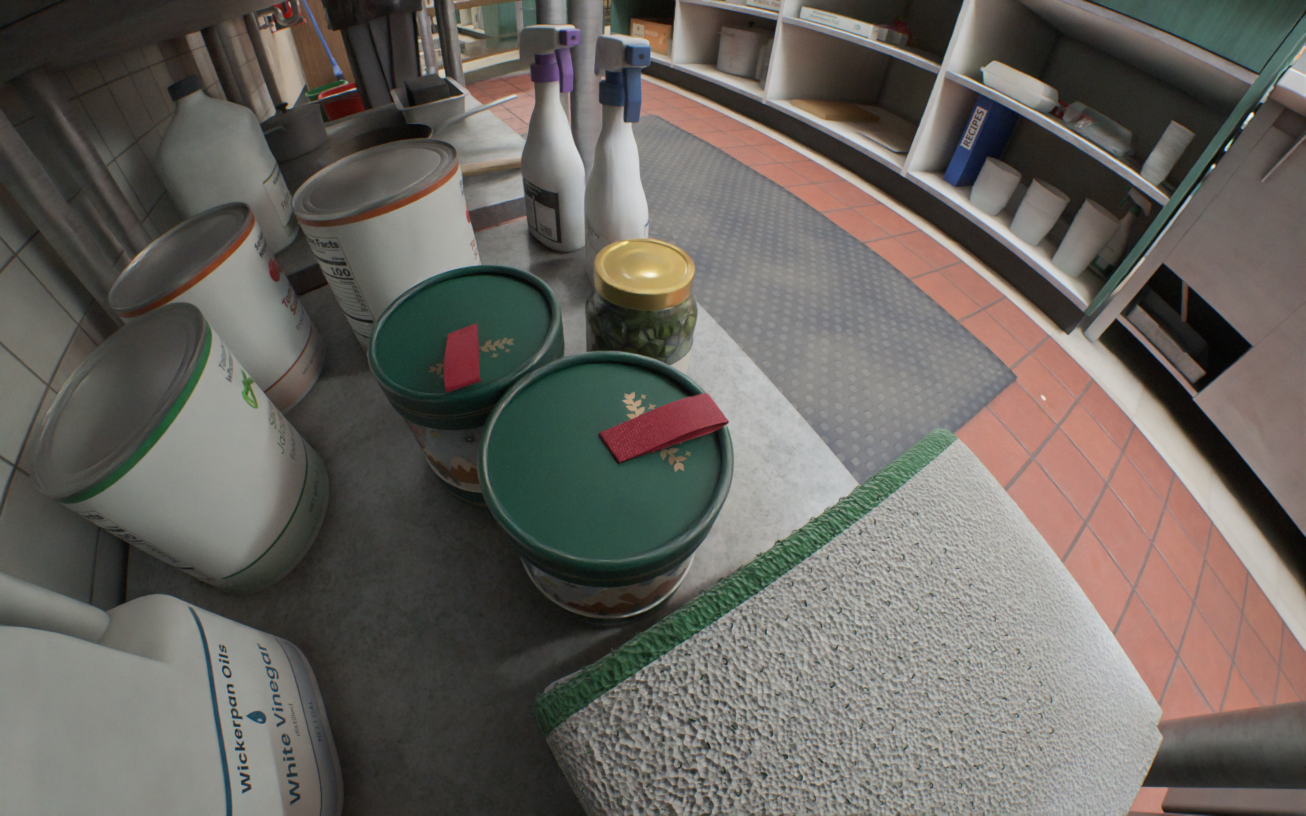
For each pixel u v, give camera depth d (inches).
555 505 7.76
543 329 10.33
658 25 69.92
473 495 12.43
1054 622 5.51
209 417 7.93
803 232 38.42
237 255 10.88
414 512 13.09
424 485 13.65
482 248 21.53
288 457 11.12
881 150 45.50
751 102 59.66
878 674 5.38
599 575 7.14
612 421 8.86
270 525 10.33
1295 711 2.62
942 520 6.70
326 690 9.71
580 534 7.47
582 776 4.76
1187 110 23.41
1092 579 19.41
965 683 5.19
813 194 44.69
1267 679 13.15
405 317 10.53
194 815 3.86
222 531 8.85
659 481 8.12
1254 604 16.60
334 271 12.77
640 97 11.91
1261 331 17.43
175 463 7.13
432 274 14.10
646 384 9.45
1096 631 5.32
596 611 10.01
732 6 49.56
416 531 12.73
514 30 96.63
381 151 14.08
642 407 9.09
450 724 9.66
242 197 18.15
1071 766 4.08
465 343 9.55
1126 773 3.80
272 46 52.01
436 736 9.43
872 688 5.27
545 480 8.04
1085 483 23.61
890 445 24.54
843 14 46.28
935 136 38.97
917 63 33.67
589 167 21.25
